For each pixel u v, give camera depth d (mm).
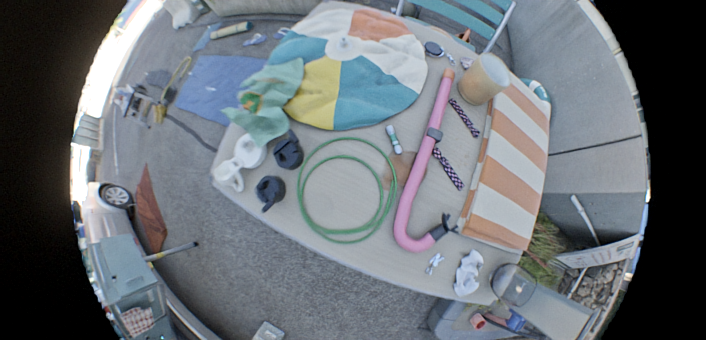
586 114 325
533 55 755
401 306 969
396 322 960
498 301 807
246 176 318
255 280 978
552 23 391
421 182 317
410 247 288
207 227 998
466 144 321
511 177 298
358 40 303
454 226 288
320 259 991
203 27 1135
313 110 311
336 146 321
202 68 1058
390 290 977
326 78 313
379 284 980
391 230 312
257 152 302
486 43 1089
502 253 307
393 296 974
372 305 971
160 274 951
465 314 815
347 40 282
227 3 860
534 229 733
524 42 849
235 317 950
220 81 1052
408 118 324
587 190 316
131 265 254
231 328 938
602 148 230
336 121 306
